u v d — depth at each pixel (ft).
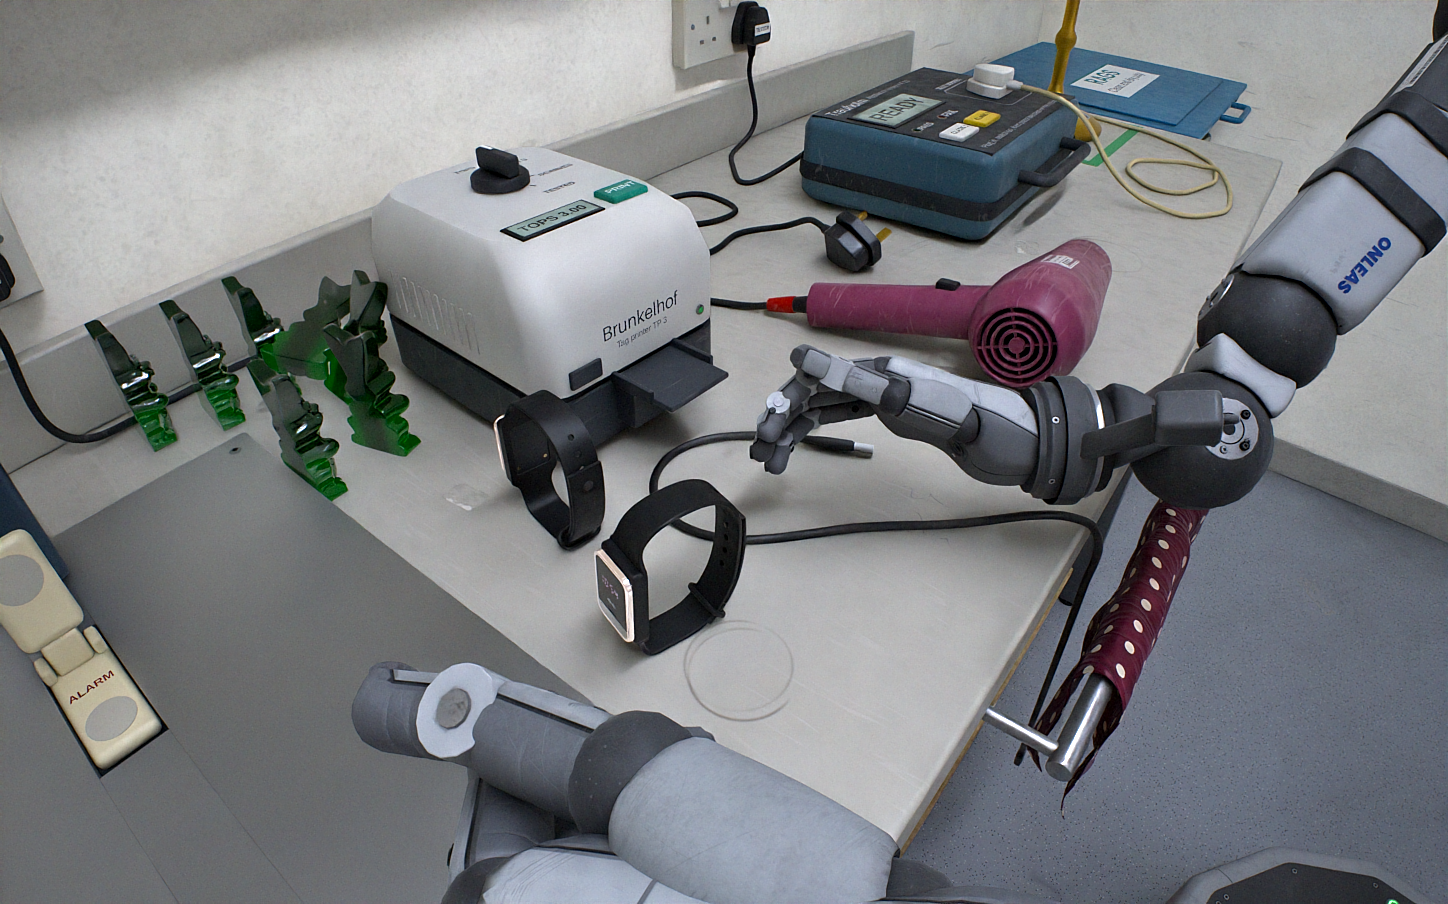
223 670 1.186
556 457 1.538
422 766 1.074
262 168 1.905
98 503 1.554
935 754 1.153
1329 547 5.580
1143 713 4.535
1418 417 5.370
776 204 2.780
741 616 1.352
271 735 1.102
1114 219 2.727
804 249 2.493
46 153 1.505
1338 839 3.865
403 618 1.276
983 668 1.272
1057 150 2.814
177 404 1.830
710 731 1.182
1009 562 1.454
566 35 2.483
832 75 3.658
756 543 1.477
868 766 1.139
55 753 1.054
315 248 2.036
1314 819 3.965
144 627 1.244
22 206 1.506
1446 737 4.295
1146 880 3.769
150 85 1.620
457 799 1.038
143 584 1.318
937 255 2.467
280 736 1.101
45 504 1.548
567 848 0.311
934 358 1.998
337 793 1.037
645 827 0.295
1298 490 6.080
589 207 1.567
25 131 1.454
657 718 0.347
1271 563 5.463
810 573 1.430
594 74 2.641
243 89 1.789
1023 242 2.554
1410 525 5.729
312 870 0.953
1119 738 4.410
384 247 1.663
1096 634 1.723
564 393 1.528
